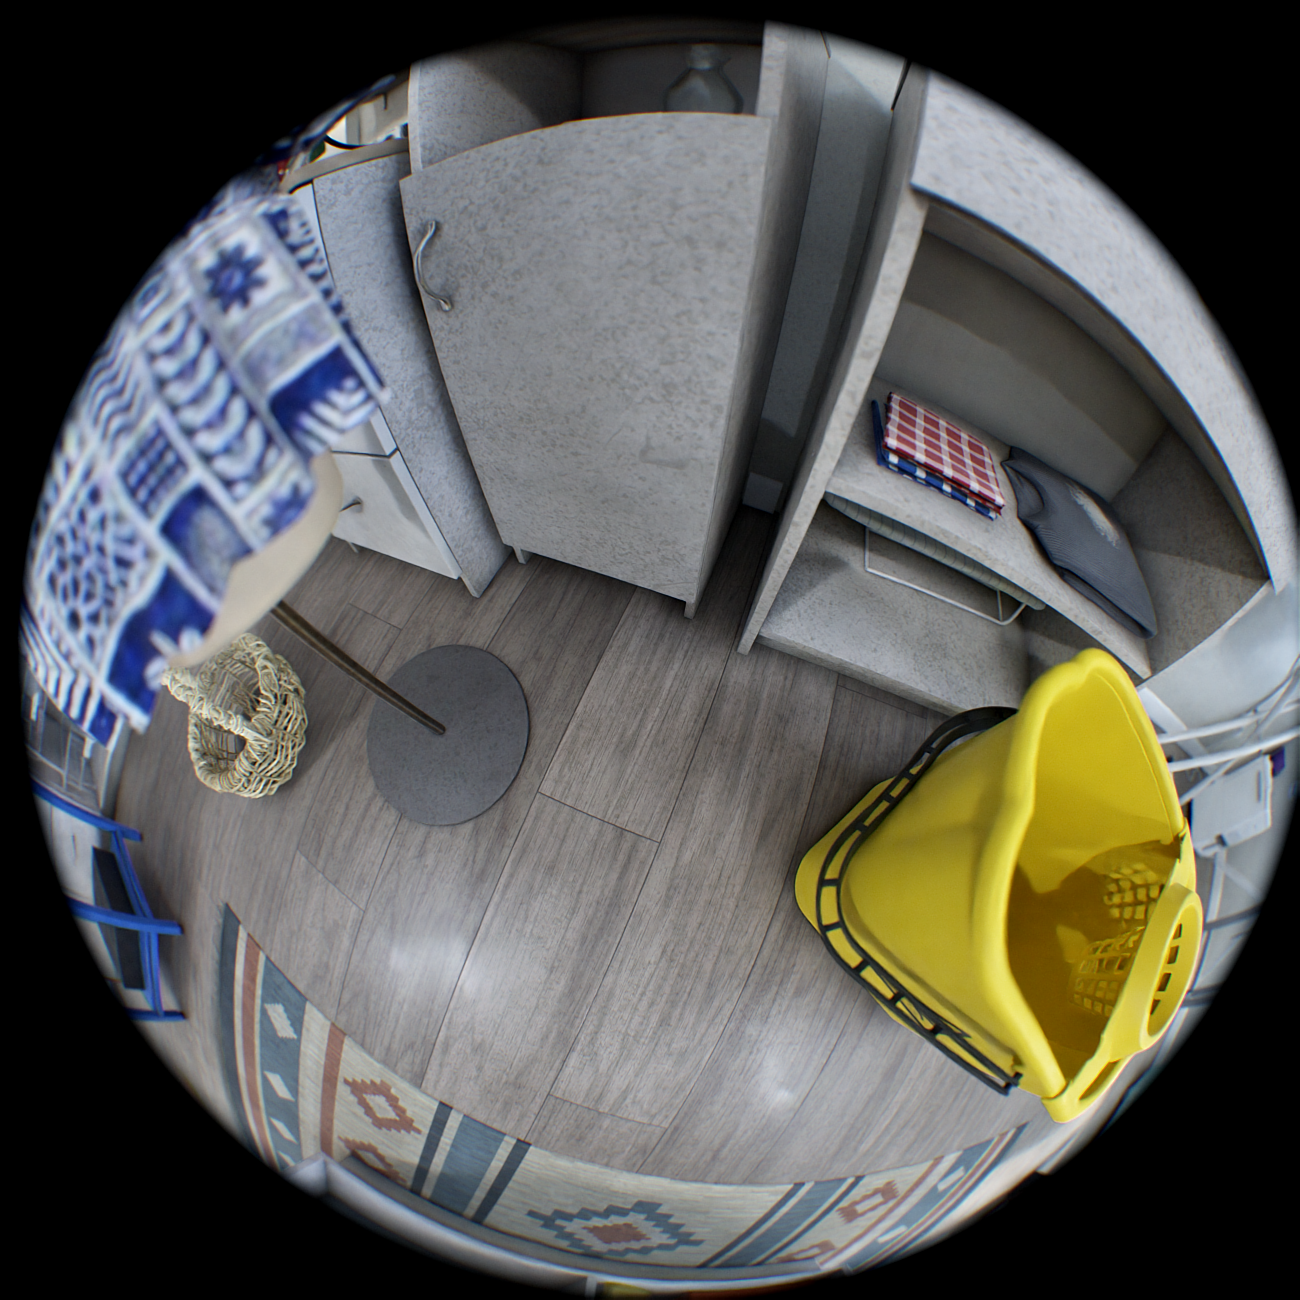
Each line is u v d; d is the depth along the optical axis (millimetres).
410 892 470
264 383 82
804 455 522
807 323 452
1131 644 284
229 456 74
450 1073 328
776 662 667
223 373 52
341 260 153
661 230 182
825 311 422
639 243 196
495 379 355
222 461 72
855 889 320
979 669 583
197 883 354
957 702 554
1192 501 161
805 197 245
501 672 630
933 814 272
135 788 376
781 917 490
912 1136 240
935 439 355
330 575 717
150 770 425
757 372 403
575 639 669
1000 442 439
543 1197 184
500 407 391
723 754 596
